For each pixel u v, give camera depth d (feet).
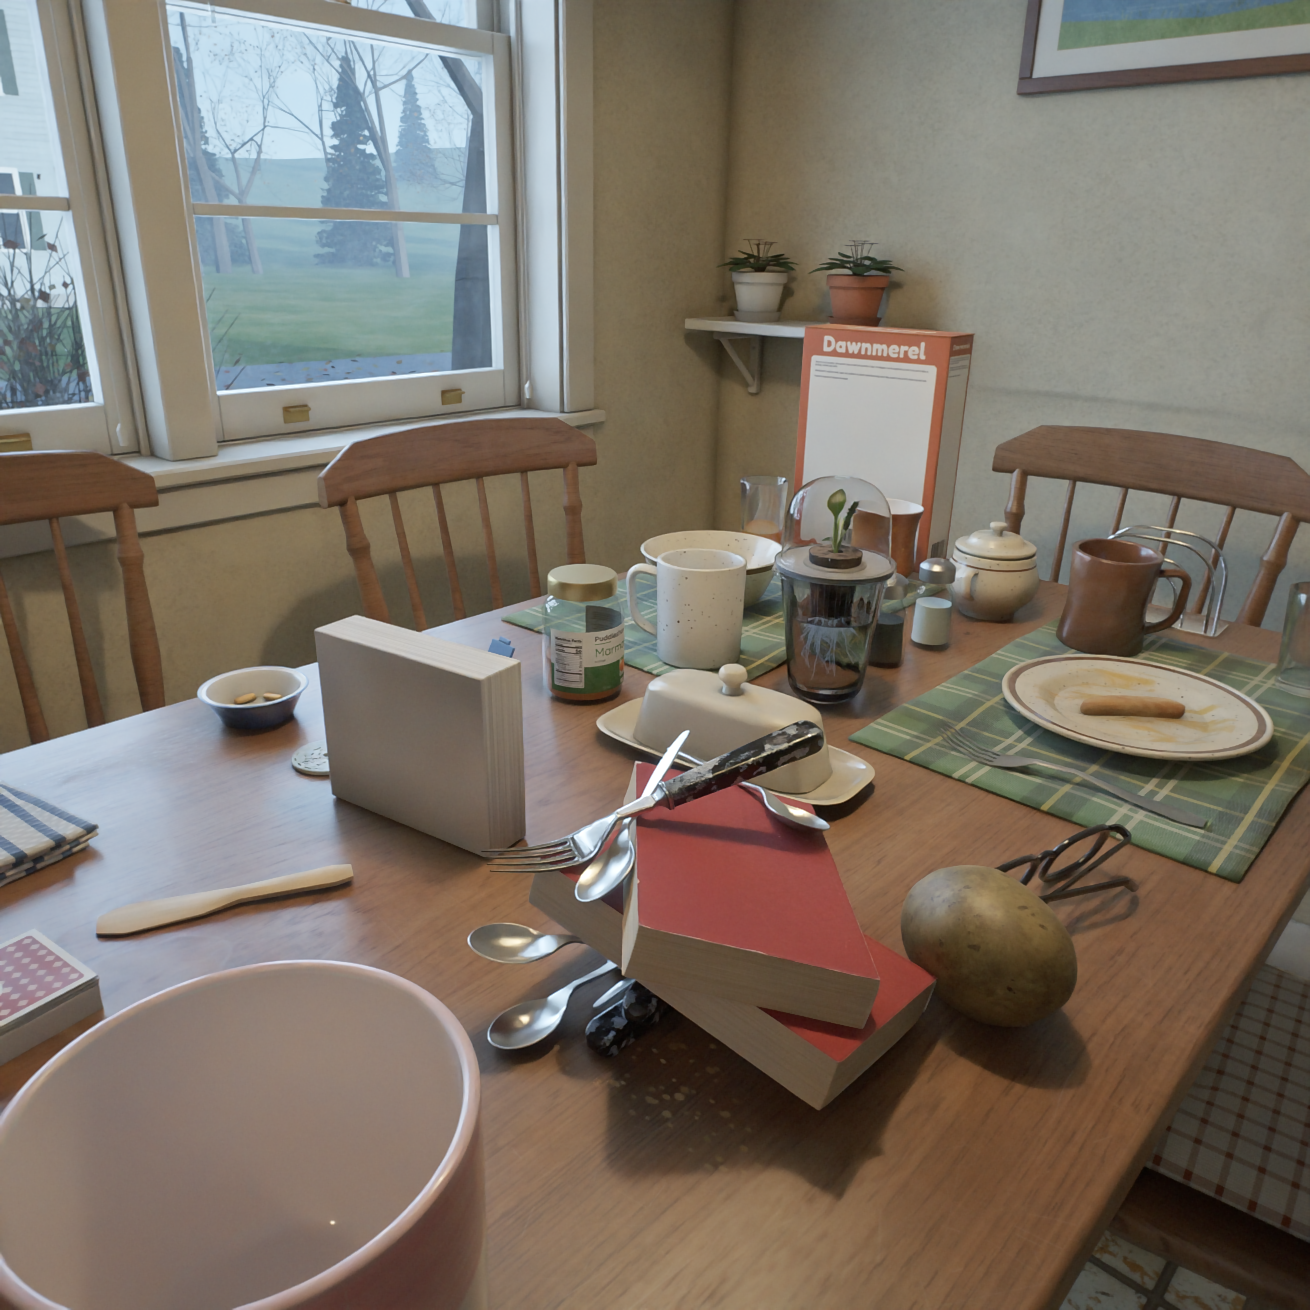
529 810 2.359
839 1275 1.303
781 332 6.281
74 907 1.991
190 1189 1.252
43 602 4.473
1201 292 5.204
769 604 3.726
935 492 4.023
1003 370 5.984
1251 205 4.968
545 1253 1.325
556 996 1.732
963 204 5.898
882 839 2.267
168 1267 1.240
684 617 3.061
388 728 2.211
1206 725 2.760
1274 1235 2.513
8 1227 0.973
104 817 2.301
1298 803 2.445
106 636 4.706
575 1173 1.440
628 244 6.415
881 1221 1.377
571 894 1.690
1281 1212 2.459
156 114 4.368
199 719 2.776
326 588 5.477
